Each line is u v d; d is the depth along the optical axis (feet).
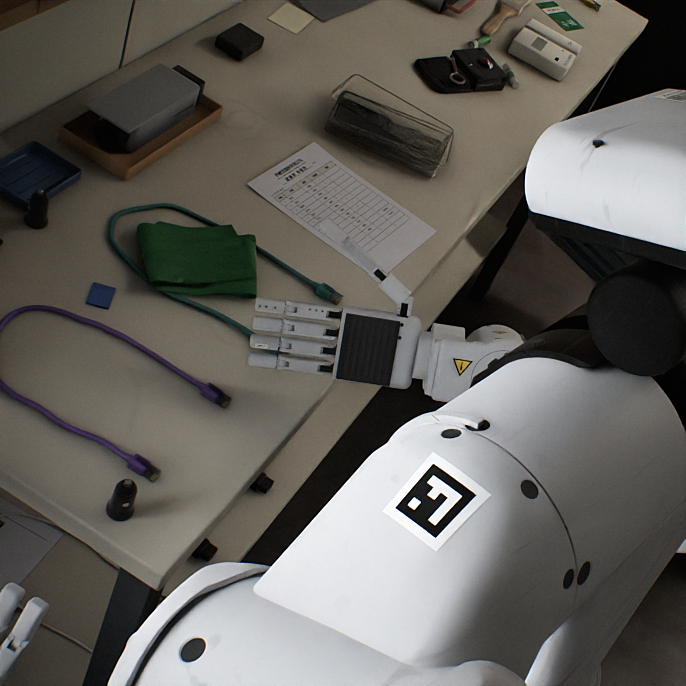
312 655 1.233
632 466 1.495
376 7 5.962
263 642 1.265
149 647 1.303
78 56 4.446
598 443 1.469
